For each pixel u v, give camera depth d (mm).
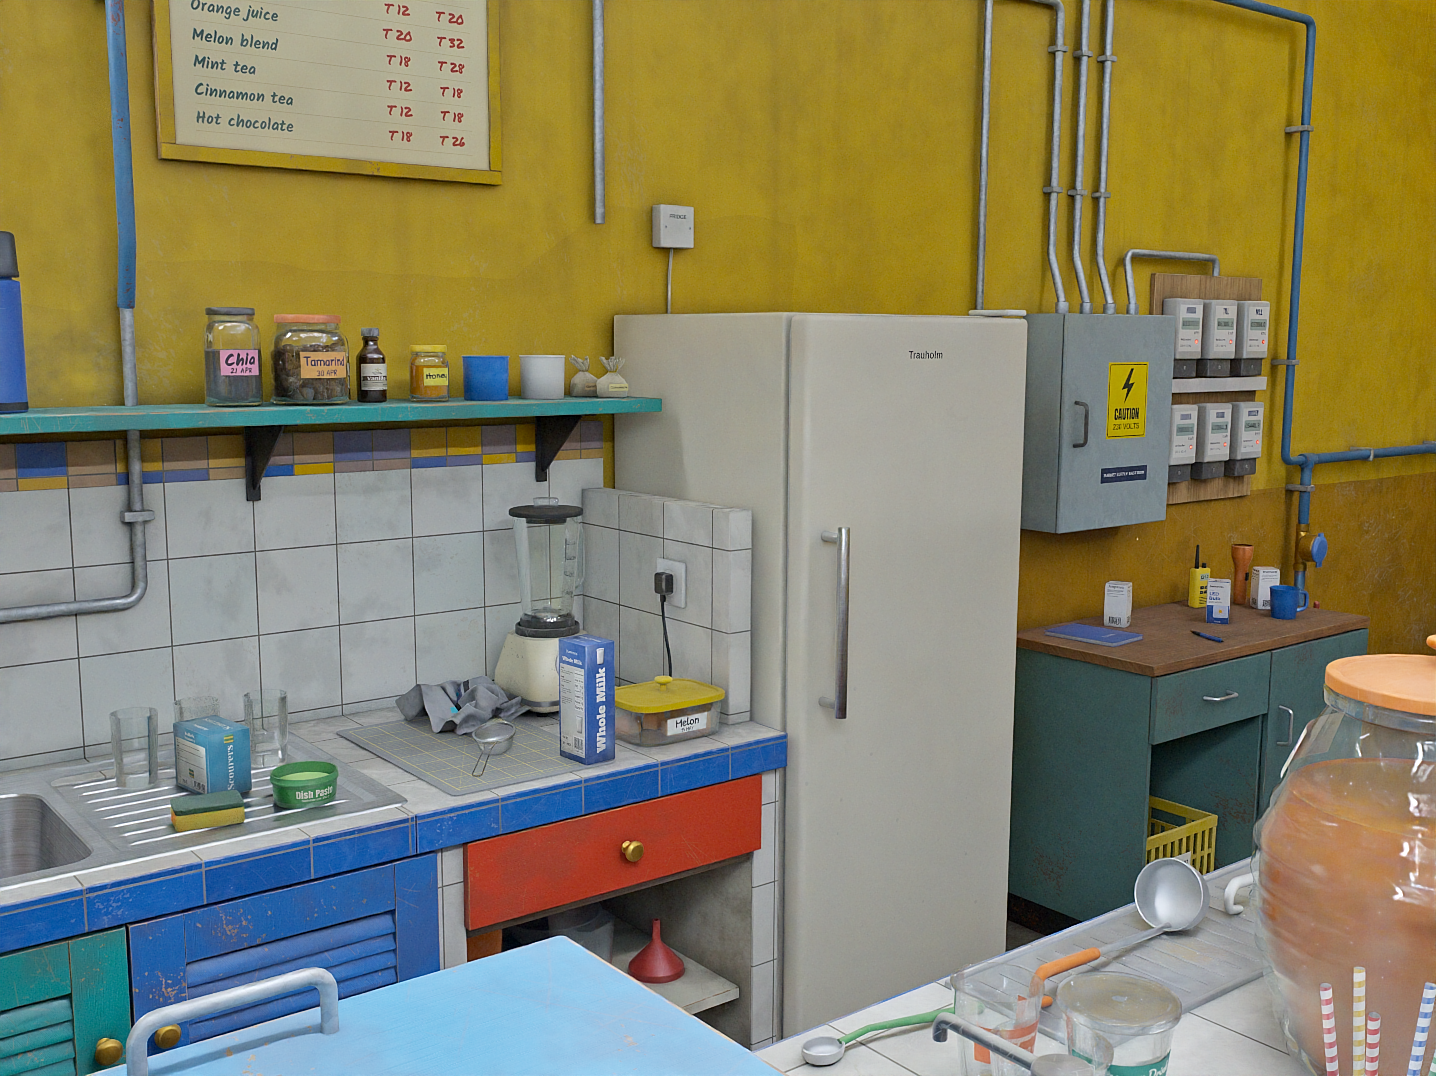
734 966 2616
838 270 3281
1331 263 4582
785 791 2610
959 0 3420
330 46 2473
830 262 3263
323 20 2460
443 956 2173
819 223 3229
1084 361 3642
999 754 2884
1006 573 2832
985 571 2793
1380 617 5052
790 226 3177
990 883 2914
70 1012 1827
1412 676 1215
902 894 2752
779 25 3093
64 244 2263
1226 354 4157
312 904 2012
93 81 2261
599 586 2877
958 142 3473
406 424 2661
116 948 1849
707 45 2982
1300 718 3861
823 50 3177
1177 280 4058
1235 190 4209
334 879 2028
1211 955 1527
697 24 2961
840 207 3262
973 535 2759
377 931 2083
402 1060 739
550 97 2768
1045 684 3699
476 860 2170
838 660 2499
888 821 2704
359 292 2575
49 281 2256
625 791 2326
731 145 3051
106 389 2327
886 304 3387
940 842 2804
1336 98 4488
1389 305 4839
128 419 2129
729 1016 2642
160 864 1890
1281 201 4365
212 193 2395
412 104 2578
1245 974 1481
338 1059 740
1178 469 4096
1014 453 2805
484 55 2654
